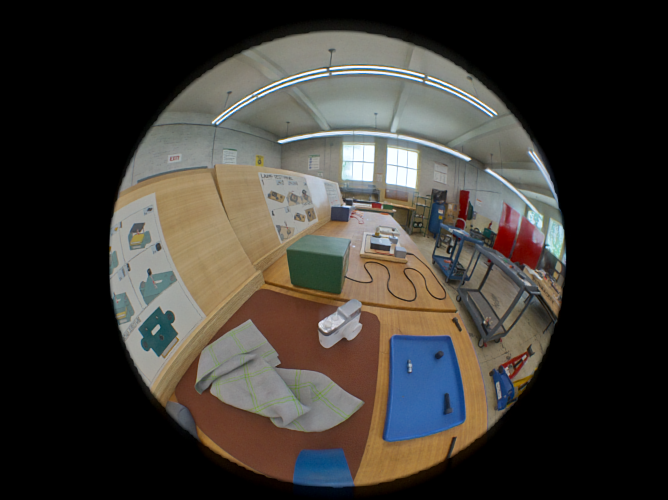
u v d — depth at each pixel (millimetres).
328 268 288
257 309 252
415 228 4618
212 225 232
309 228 697
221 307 197
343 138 3725
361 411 101
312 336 213
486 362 528
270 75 567
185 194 160
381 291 333
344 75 660
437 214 3720
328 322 184
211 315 173
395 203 4423
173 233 137
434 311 271
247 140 2596
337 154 4065
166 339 74
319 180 984
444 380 115
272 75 582
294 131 3597
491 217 3275
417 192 3637
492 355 550
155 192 80
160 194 95
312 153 4195
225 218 270
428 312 260
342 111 2374
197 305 162
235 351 147
